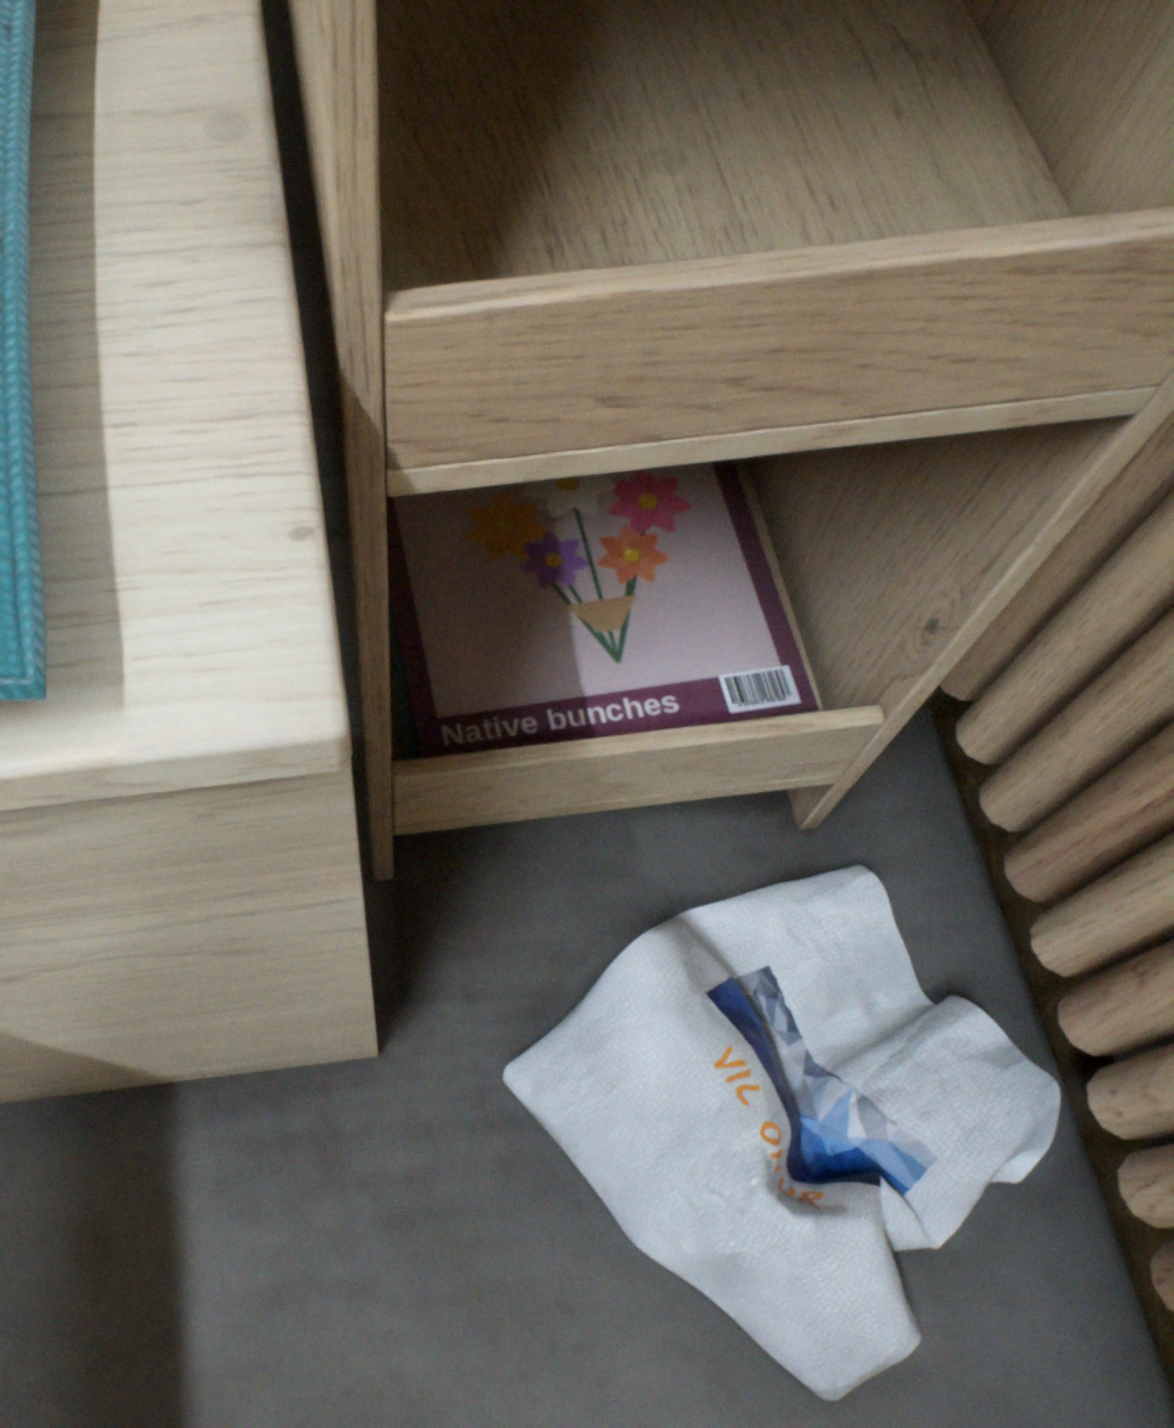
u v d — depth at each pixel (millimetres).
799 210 390
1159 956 463
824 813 662
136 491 262
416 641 633
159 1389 573
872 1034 630
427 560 654
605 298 298
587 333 308
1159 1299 563
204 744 237
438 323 299
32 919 374
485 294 297
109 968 431
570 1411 565
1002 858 654
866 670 572
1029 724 544
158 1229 604
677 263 300
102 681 242
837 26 427
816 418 350
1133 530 469
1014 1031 634
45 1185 614
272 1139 620
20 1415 570
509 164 402
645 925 663
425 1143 618
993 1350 572
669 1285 587
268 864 354
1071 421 399
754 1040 576
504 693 619
